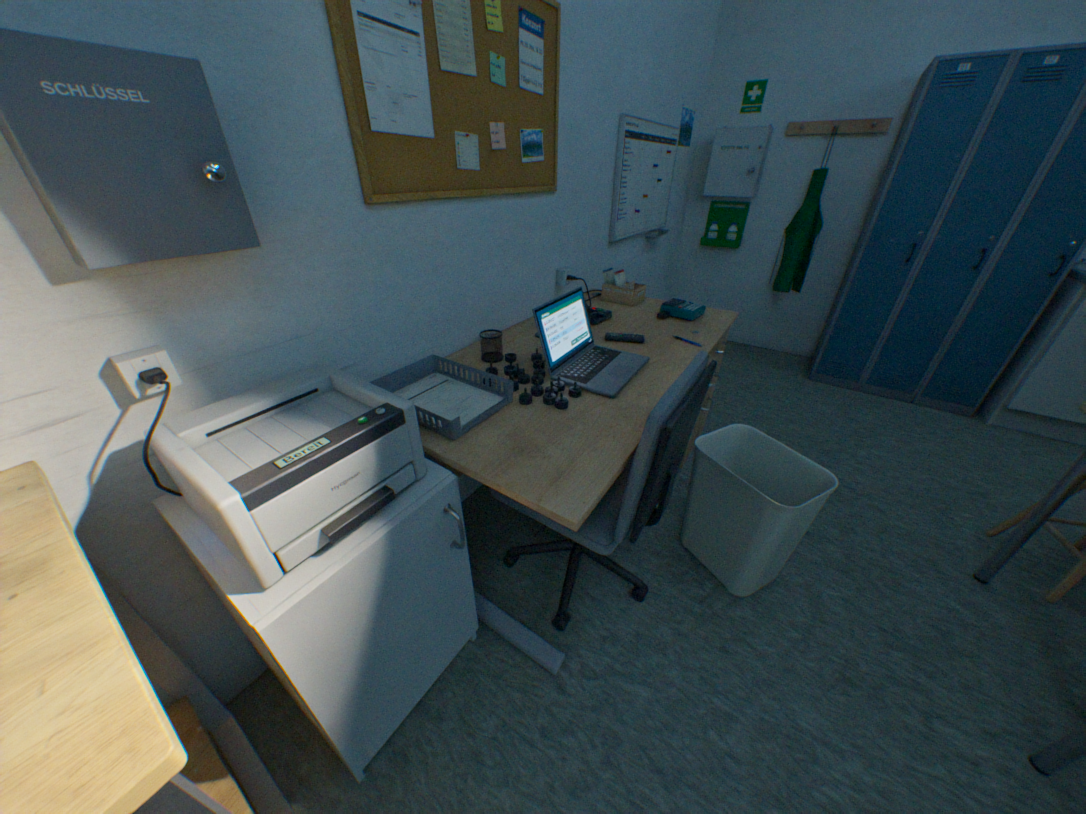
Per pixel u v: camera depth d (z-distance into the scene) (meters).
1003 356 2.232
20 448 0.662
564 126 1.631
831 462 2.060
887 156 2.499
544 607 1.375
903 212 2.220
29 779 0.316
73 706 0.361
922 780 0.976
